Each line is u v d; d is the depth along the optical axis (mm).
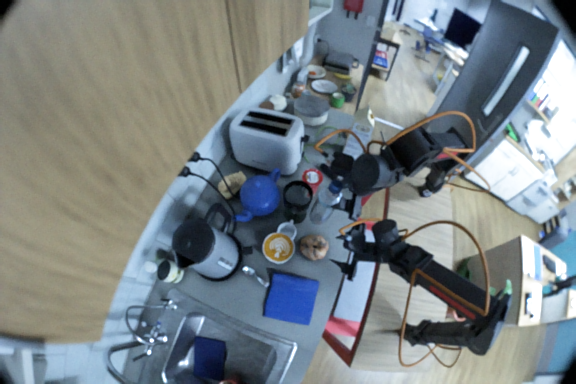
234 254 571
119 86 78
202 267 450
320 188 758
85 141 70
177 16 86
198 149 648
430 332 340
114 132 88
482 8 2394
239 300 570
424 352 441
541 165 931
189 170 535
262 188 610
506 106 628
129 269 456
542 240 720
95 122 73
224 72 170
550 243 634
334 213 710
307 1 267
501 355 759
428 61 3674
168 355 458
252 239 666
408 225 674
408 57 3622
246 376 556
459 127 1239
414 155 285
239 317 544
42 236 51
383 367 438
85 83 56
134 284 484
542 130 833
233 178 726
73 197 71
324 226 687
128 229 122
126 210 116
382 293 564
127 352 433
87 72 54
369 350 475
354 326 1120
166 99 119
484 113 885
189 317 560
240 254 624
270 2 172
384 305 544
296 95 1260
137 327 494
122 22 55
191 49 116
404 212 700
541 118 718
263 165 747
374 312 536
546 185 947
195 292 576
